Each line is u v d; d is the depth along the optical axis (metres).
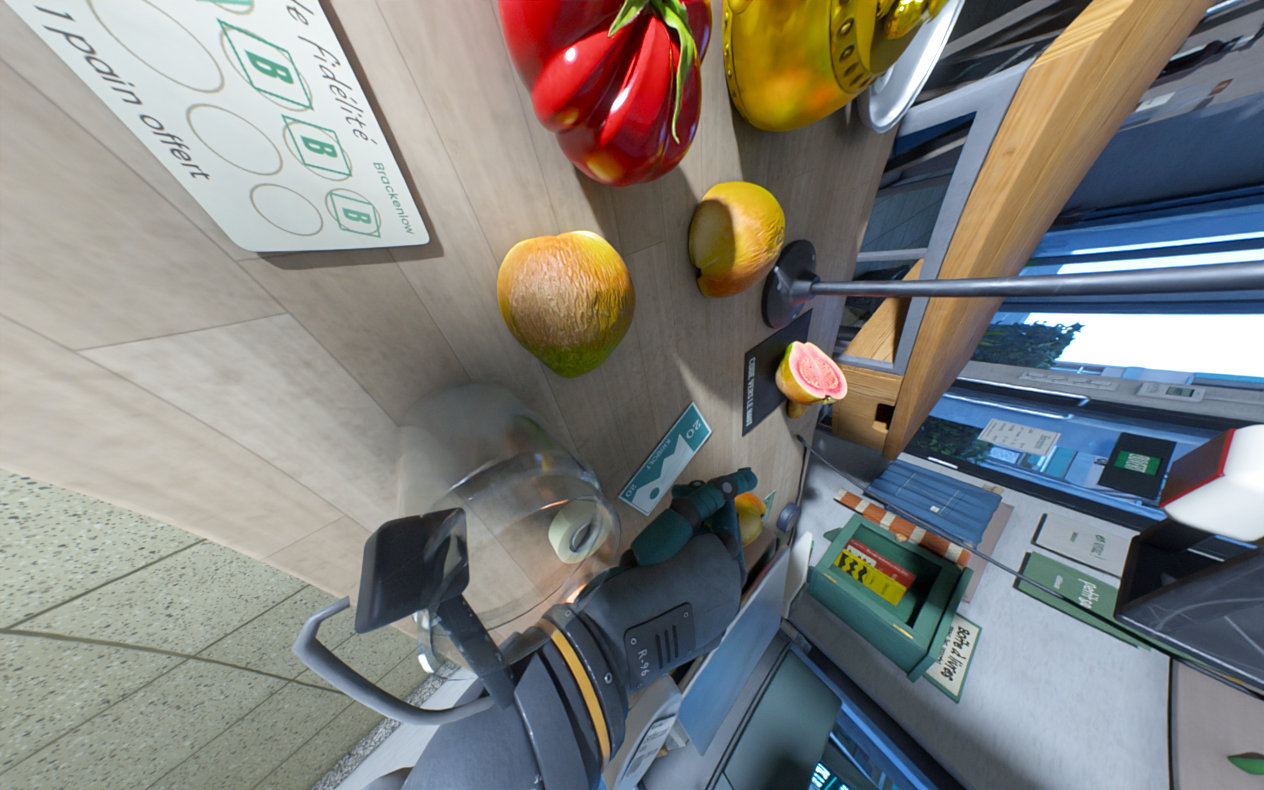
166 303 0.108
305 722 1.151
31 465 0.109
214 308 0.113
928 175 2.784
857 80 0.177
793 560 0.676
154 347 0.110
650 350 0.247
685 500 0.191
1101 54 0.418
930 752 1.041
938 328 0.652
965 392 2.168
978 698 1.079
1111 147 3.910
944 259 0.564
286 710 1.098
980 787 0.972
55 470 0.111
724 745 0.606
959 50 1.764
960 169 0.481
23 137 0.093
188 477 0.125
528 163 0.150
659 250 0.216
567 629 0.138
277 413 0.130
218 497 0.131
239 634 0.939
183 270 0.108
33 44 0.091
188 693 0.934
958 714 1.059
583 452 0.242
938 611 1.055
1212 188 3.740
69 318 0.103
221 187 0.105
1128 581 0.266
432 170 0.131
